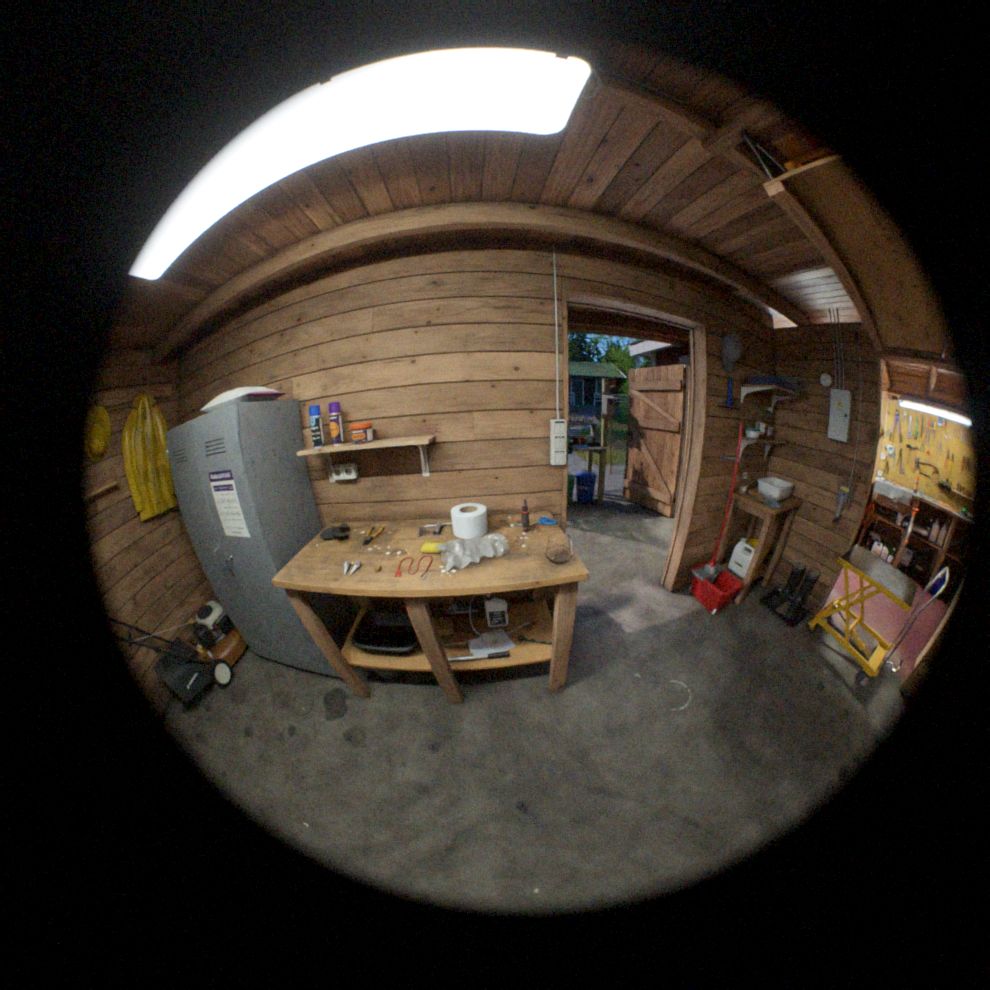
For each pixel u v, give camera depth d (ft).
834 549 3.119
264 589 2.289
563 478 4.243
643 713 2.751
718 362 4.266
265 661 2.592
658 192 1.636
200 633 1.509
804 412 4.006
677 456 9.368
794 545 4.388
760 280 2.895
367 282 2.819
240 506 1.969
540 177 1.653
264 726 1.266
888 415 3.311
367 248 2.488
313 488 3.480
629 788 1.505
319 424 2.987
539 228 2.374
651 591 5.846
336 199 1.248
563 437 3.941
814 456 3.843
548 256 3.228
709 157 0.771
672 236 2.531
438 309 3.201
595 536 8.963
